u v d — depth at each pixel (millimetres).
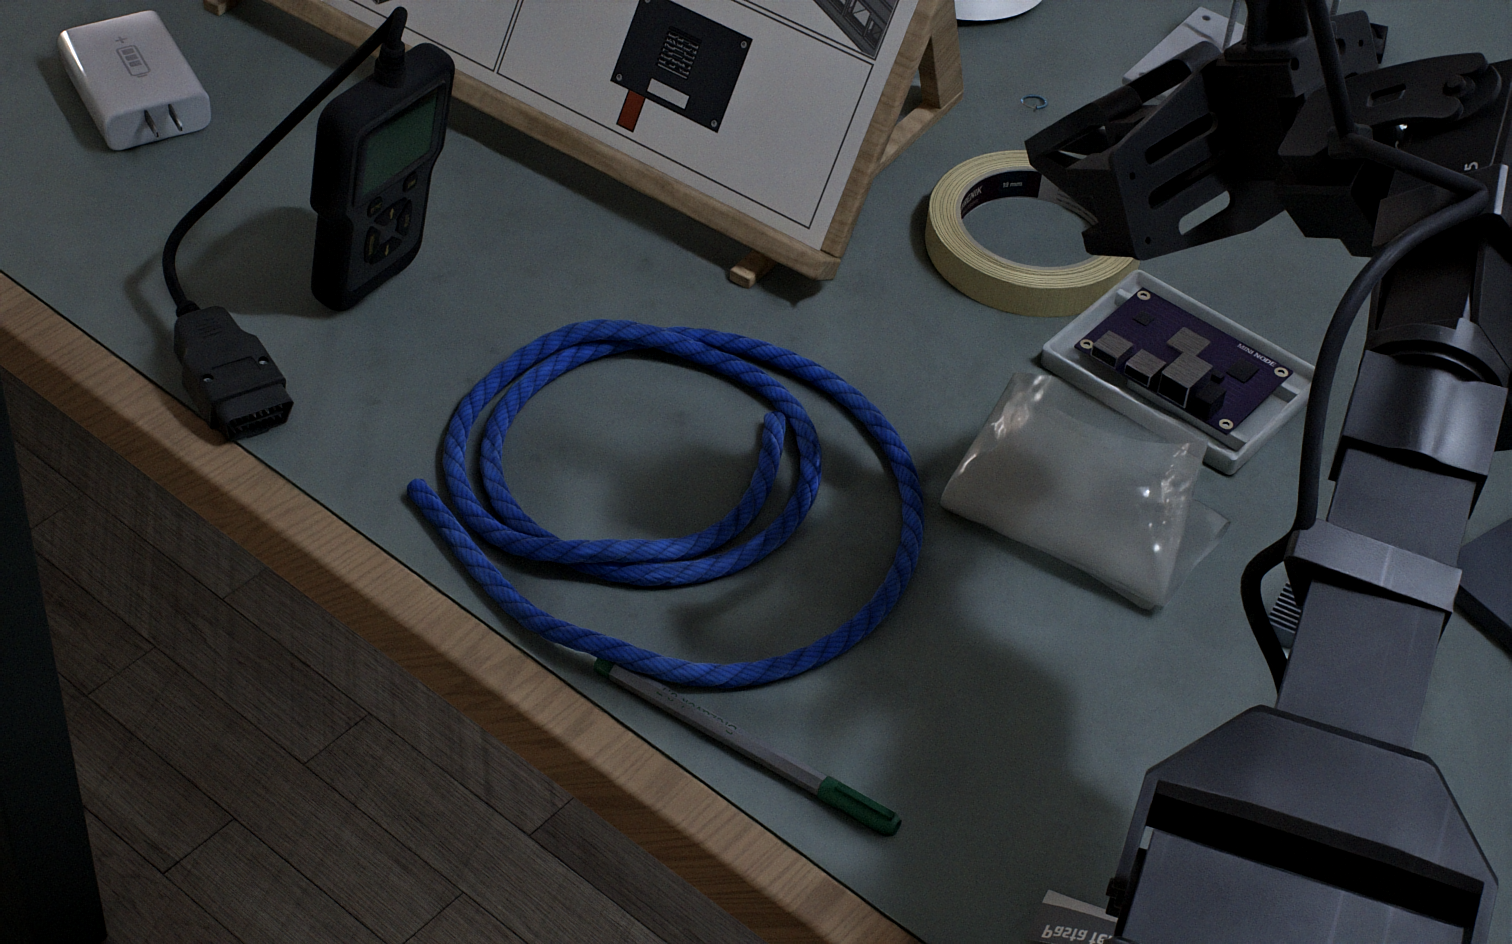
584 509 1136
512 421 1168
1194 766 718
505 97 1307
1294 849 716
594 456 1161
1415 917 692
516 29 1312
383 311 1224
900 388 1206
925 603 1107
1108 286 1250
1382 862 703
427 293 1235
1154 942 686
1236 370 1209
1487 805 1045
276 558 1130
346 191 1148
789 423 1176
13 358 1210
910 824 1020
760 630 1090
